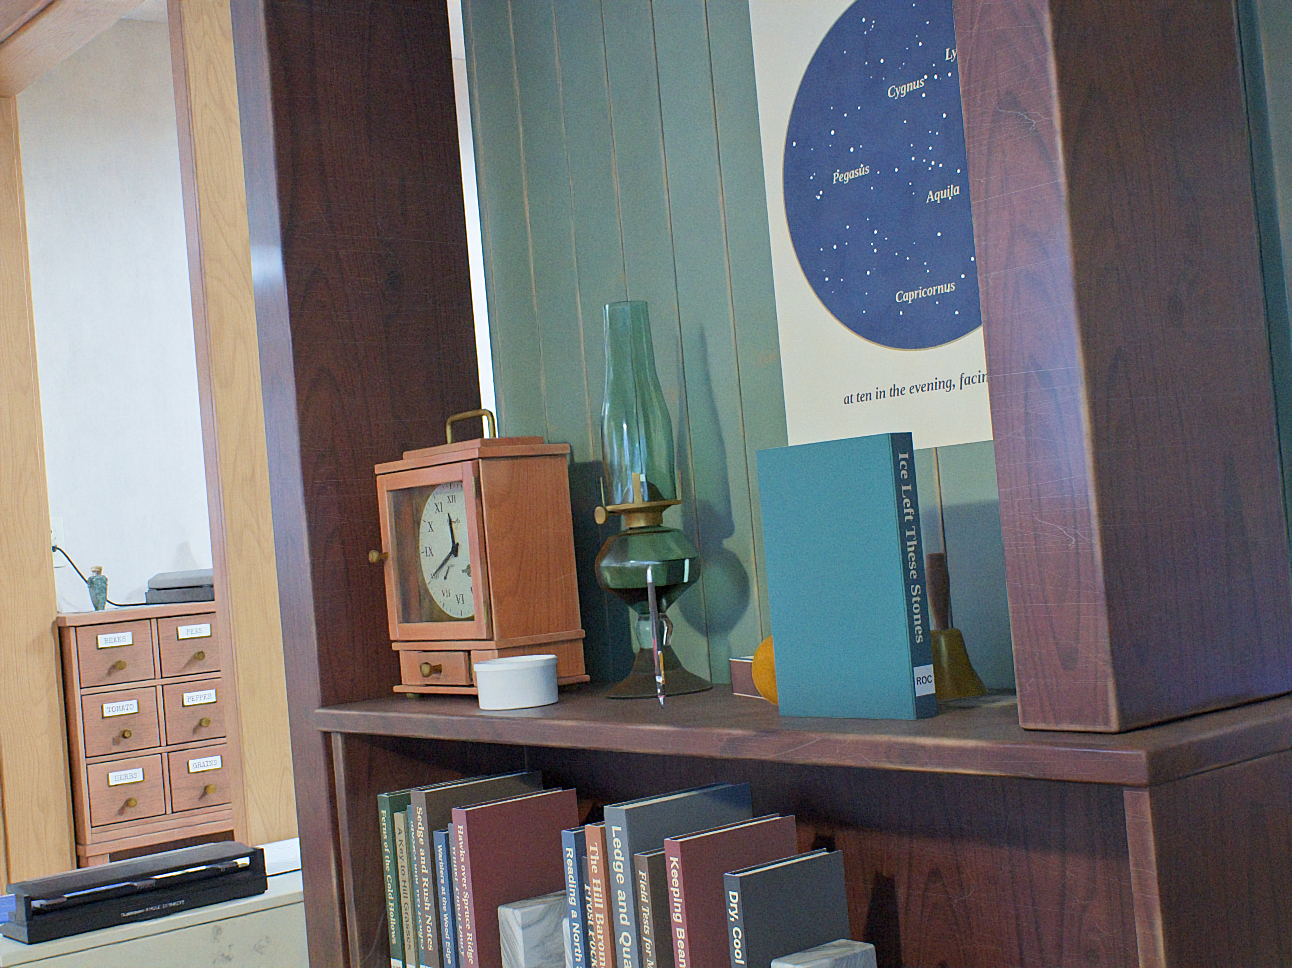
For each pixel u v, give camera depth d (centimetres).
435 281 222.1
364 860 205.6
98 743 351.6
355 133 216.4
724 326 193.4
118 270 405.9
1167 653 126.8
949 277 167.6
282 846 248.2
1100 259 125.3
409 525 204.2
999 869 161.4
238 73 215.3
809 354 183.0
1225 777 123.3
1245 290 136.7
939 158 167.8
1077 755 120.1
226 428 256.4
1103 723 123.3
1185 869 119.5
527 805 197.1
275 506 213.6
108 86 407.7
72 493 395.1
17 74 336.9
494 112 225.9
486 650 194.4
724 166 192.0
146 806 356.8
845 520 146.7
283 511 212.1
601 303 210.4
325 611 208.9
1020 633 128.7
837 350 179.8
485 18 226.4
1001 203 128.0
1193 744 119.2
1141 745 116.7
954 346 167.6
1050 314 125.1
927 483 171.3
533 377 222.2
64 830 348.3
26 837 343.6
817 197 180.9
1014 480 128.4
